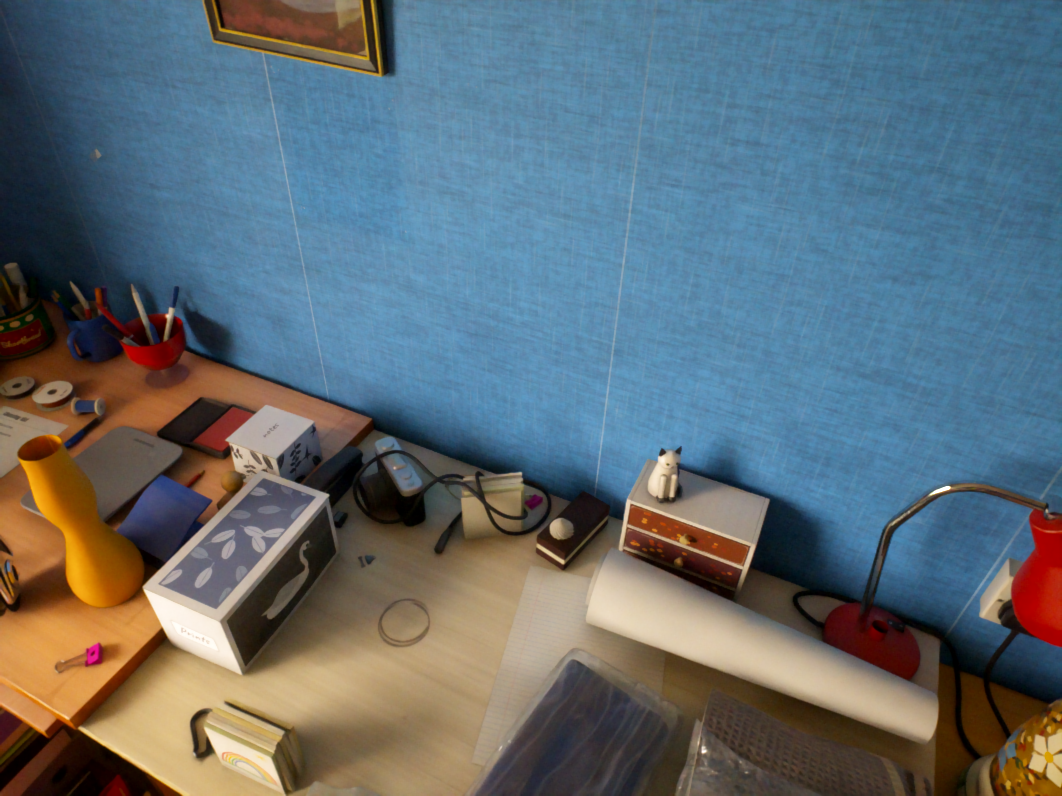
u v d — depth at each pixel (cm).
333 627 98.4
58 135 124.9
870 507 94.3
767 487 99.9
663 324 92.4
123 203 127.6
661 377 97.3
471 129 88.8
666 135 78.6
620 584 92.4
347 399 131.1
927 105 66.5
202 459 119.5
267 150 105.5
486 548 109.6
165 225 125.9
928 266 74.4
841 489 94.7
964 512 88.6
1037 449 80.2
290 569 96.0
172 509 102.2
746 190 78.2
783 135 73.4
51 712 87.4
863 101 68.6
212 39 96.5
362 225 105.6
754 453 97.6
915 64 65.2
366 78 91.3
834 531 99.1
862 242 75.9
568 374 104.3
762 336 87.2
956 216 70.6
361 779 83.1
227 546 93.0
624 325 95.2
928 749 87.3
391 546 109.5
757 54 70.3
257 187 110.7
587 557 108.7
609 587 92.4
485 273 100.5
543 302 98.9
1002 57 62.1
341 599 101.9
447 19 82.2
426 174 95.5
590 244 90.5
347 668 93.8
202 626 87.4
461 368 113.4
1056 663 95.2
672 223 84.1
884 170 71.1
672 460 93.6
